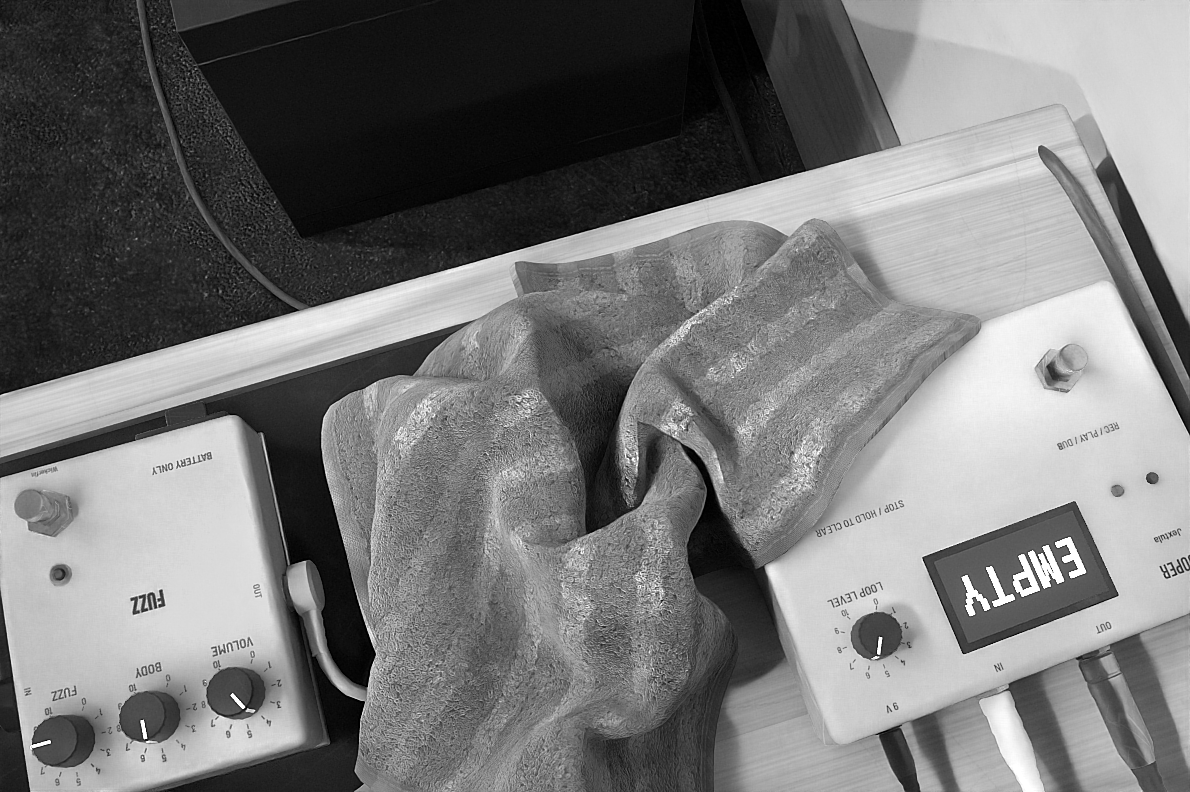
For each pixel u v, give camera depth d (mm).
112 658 402
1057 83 584
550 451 406
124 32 1057
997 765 443
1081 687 450
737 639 452
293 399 465
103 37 1056
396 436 409
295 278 988
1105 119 551
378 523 412
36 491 401
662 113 974
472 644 412
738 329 451
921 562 423
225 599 407
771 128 1017
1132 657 453
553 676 416
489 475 420
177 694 399
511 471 408
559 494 404
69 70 1047
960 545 423
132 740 382
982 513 427
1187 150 495
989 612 416
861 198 509
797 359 451
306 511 452
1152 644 454
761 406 433
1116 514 427
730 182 1007
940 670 412
